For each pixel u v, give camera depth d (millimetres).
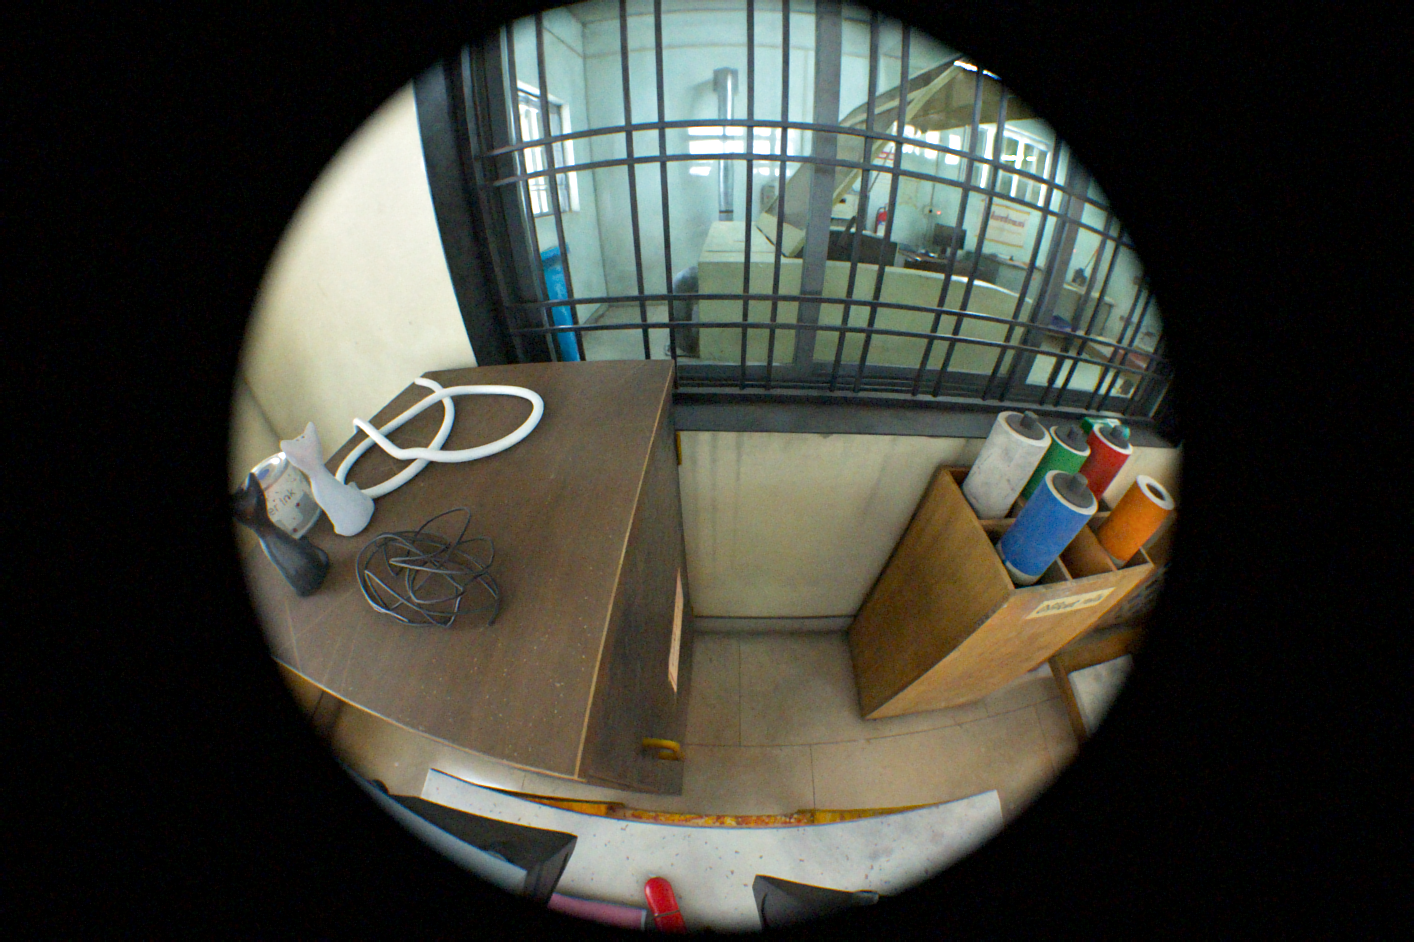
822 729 884
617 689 255
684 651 811
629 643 298
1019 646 567
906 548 772
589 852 204
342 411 645
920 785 717
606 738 219
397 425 404
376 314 504
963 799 214
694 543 852
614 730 239
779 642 1107
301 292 459
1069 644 770
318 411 647
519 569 252
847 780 763
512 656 200
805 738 868
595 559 260
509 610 225
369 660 182
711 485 728
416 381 501
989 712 837
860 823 217
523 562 257
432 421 418
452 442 380
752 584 960
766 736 881
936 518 656
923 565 691
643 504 333
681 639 742
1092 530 543
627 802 740
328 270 441
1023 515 450
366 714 807
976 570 516
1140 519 393
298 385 598
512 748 156
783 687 991
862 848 200
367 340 536
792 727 896
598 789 762
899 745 817
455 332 533
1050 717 766
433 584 236
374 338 534
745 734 888
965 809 206
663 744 331
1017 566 457
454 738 155
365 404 632
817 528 800
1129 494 422
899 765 773
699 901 175
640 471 336
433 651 196
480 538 255
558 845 59
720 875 193
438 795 219
